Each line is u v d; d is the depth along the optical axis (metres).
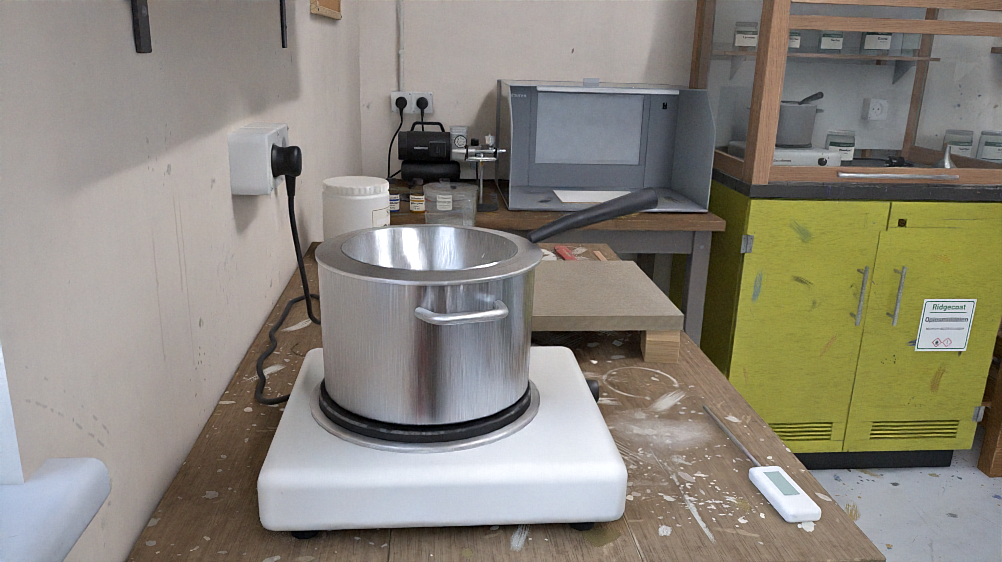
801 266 2.157
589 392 0.696
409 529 0.592
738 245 2.166
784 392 2.267
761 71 2.019
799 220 2.117
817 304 2.195
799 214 2.112
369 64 2.472
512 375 0.614
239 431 0.731
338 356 0.597
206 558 0.552
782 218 2.111
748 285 2.158
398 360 0.570
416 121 2.414
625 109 2.422
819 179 2.118
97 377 0.513
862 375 2.271
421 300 0.555
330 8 1.663
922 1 1.982
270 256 1.076
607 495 0.573
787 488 0.641
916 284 2.207
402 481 0.555
